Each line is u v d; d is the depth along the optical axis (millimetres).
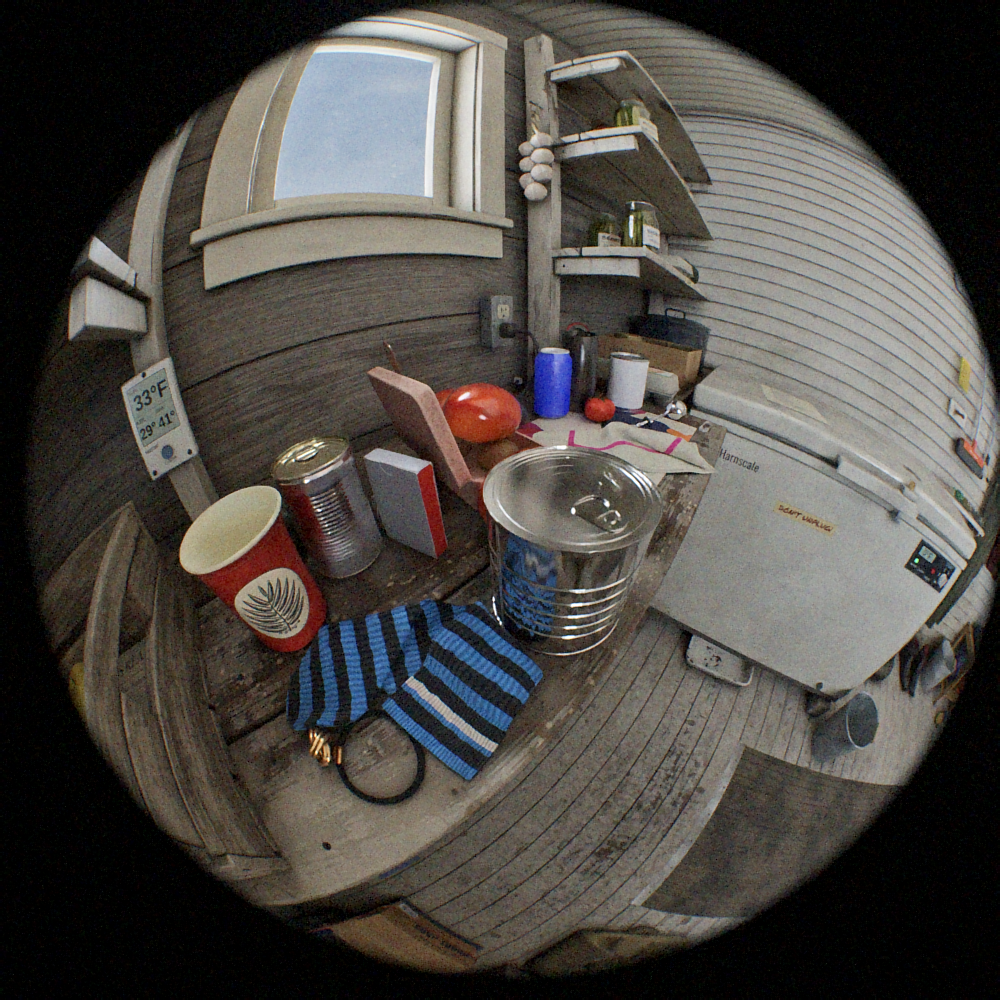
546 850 418
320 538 213
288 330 314
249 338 273
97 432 106
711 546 765
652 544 278
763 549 645
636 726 751
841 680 472
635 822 462
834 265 464
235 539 171
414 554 271
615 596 158
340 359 396
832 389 721
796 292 666
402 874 300
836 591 487
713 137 448
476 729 138
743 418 570
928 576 206
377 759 122
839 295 519
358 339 404
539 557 138
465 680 155
